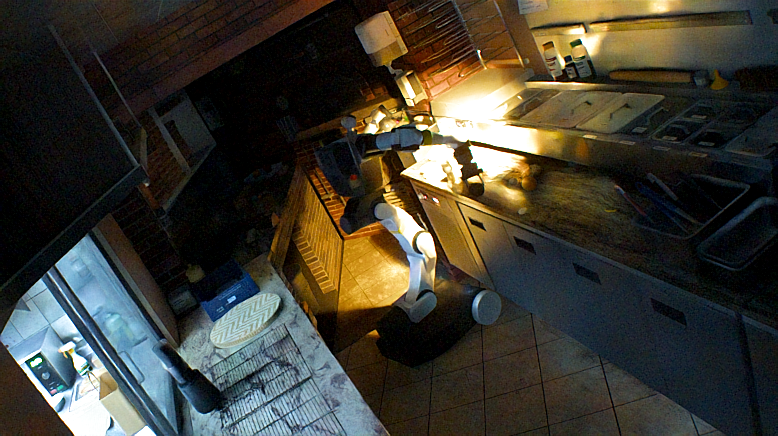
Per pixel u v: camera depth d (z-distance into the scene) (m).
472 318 3.642
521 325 3.477
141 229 3.786
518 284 3.195
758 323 1.546
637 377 2.436
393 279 4.767
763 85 1.910
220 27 3.612
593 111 2.647
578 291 2.567
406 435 3.201
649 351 2.233
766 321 1.469
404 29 3.823
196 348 3.210
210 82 5.733
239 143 5.964
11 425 1.174
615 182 2.492
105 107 3.583
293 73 4.888
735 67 2.069
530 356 3.211
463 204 3.327
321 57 4.671
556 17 2.955
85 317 2.257
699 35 2.157
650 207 1.943
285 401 2.362
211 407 2.556
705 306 1.755
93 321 2.288
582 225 2.359
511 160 3.252
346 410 2.122
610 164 2.427
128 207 3.738
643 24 2.405
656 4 2.282
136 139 2.463
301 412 2.248
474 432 2.959
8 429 1.154
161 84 3.611
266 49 4.900
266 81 5.082
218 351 3.048
